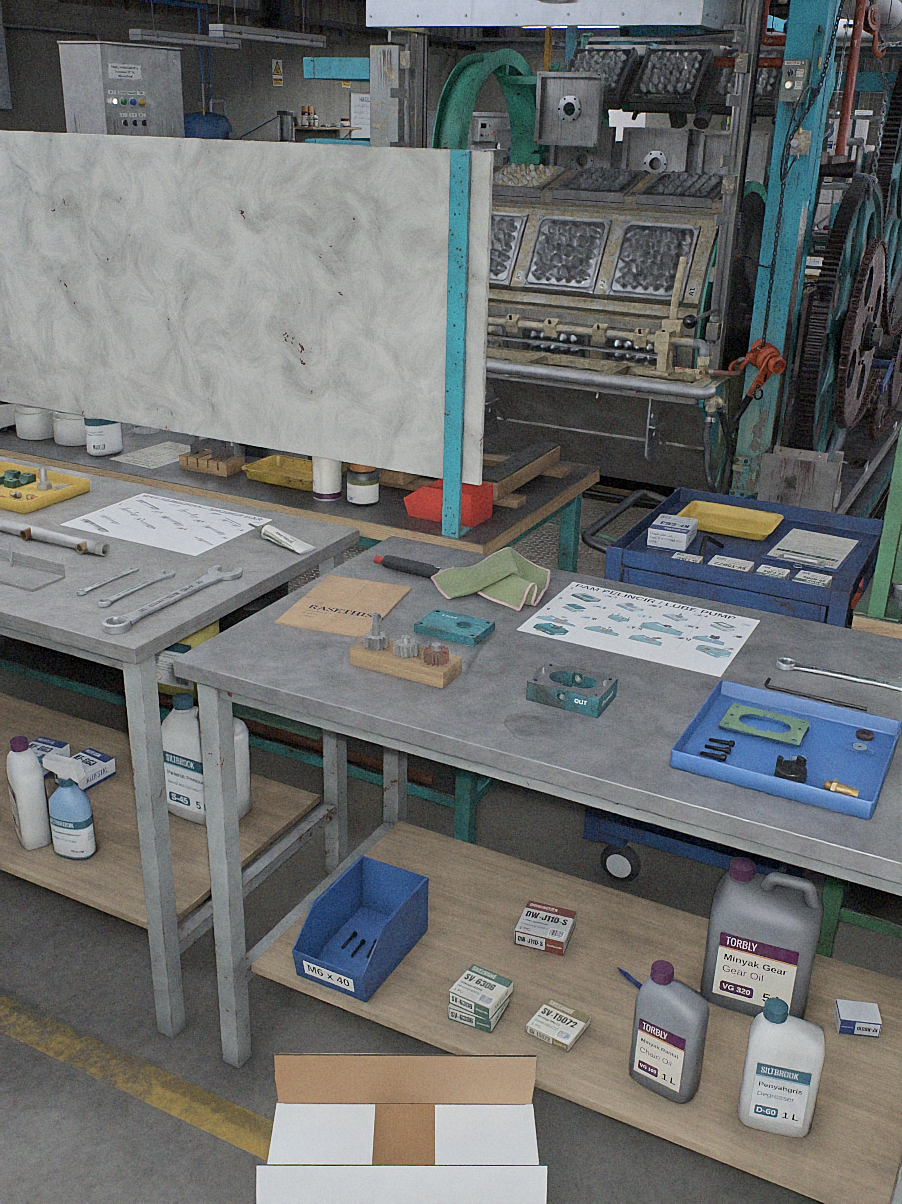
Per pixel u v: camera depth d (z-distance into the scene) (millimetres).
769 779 1542
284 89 11838
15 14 8803
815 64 4418
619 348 5097
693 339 4682
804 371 4743
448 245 2231
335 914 2225
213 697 1908
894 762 1636
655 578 2435
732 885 2030
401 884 2252
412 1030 2022
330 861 2769
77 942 2534
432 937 2247
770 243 4711
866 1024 2021
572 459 5455
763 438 4991
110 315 2689
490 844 2915
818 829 1476
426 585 2200
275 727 3011
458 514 2424
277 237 2412
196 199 2473
